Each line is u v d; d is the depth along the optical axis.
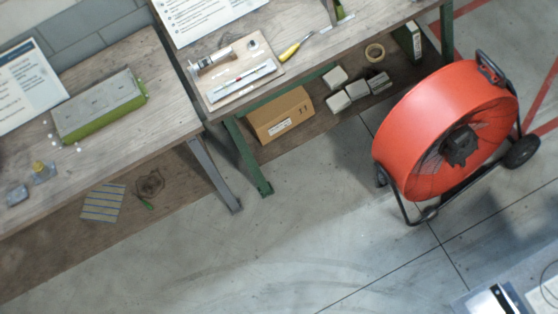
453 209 3.768
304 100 3.746
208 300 3.808
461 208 3.762
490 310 2.628
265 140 3.838
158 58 3.369
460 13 4.240
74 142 3.266
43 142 3.298
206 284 3.846
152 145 3.185
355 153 3.998
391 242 3.758
